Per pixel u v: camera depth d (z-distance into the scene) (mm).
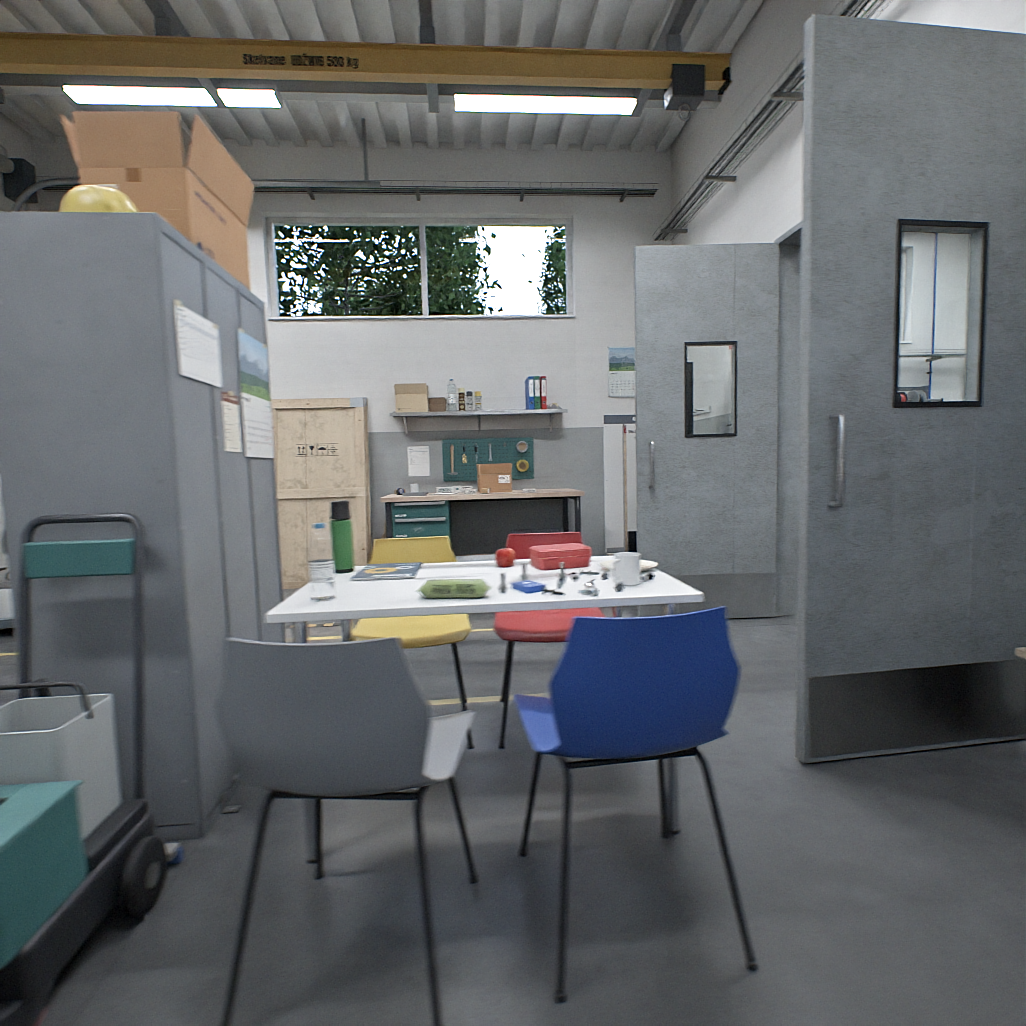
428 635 2322
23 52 3566
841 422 1973
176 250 1764
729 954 1321
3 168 4850
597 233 5852
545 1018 1181
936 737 2197
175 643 1743
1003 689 2225
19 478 1670
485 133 5426
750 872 1583
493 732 2466
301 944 1384
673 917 1434
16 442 1662
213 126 5257
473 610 1596
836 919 1413
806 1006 1190
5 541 1681
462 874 1607
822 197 1961
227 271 2260
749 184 4309
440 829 1811
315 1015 1201
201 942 1398
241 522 2197
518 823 1830
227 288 2142
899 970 1268
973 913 1419
